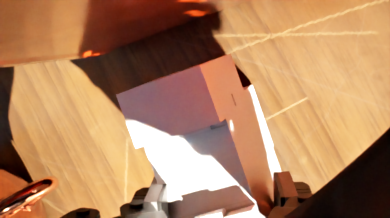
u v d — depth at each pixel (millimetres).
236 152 230
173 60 295
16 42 173
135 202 212
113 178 315
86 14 167
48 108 320
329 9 268
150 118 229
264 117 285
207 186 236
